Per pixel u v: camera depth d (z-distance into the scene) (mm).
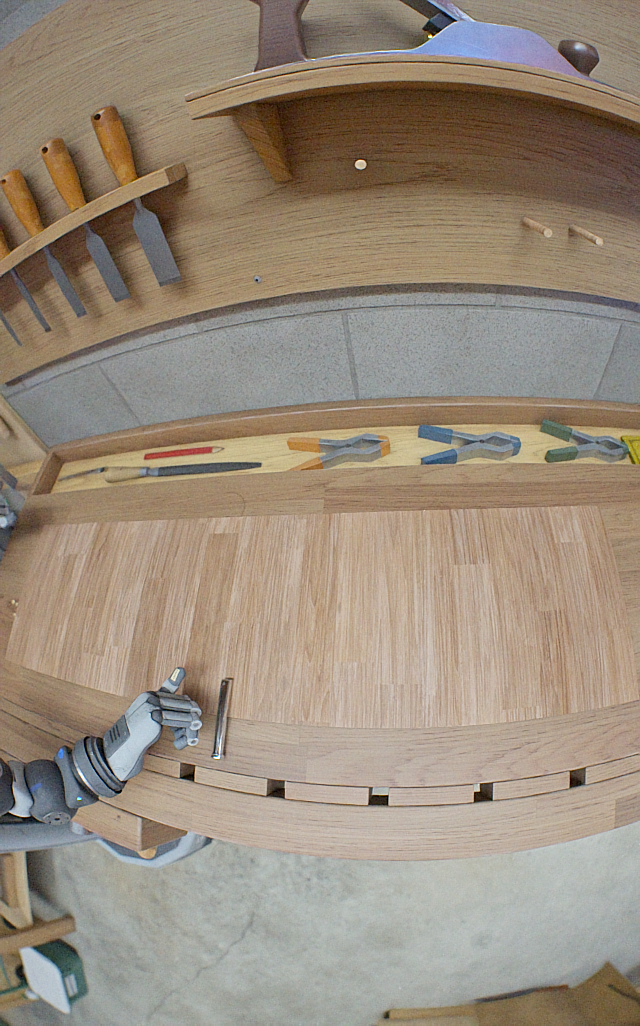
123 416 627
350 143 249
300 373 551
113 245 331
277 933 732
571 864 724
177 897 808
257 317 465
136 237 328
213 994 551
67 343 452
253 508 509
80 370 523
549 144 212
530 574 407
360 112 217
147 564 487
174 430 628
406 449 580
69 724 380
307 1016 498
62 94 133
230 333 486
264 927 747
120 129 188
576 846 756
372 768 332
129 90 161
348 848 289
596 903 606
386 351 509
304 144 251
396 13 109
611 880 641
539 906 665
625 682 322
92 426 647
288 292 415
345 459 577
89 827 306
